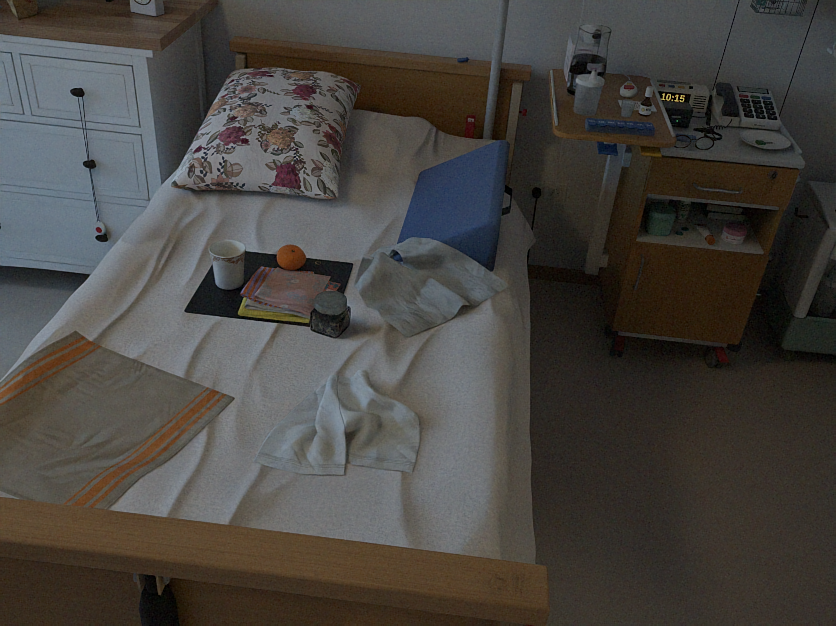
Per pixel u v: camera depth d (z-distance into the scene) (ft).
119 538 3.520
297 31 9.617
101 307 5.872
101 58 8.171
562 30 9.299
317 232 7.078
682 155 8.153
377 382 5.457
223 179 7.342
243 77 8.396
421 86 9.397
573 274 10.925
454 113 9.528
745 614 6.850
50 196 9.097
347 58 9.293
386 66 9.296
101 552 3.463
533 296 10.674
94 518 3.600
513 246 7.083
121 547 3.482
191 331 5.789
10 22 8.051
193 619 3.927
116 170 8.824
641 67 9.430
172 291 6.184
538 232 10.695
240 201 7.455
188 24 8.663
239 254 6.075
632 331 9.324
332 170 7.437
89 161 8.703
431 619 3.743
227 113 7.761
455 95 9.412
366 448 4.922
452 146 9.067
